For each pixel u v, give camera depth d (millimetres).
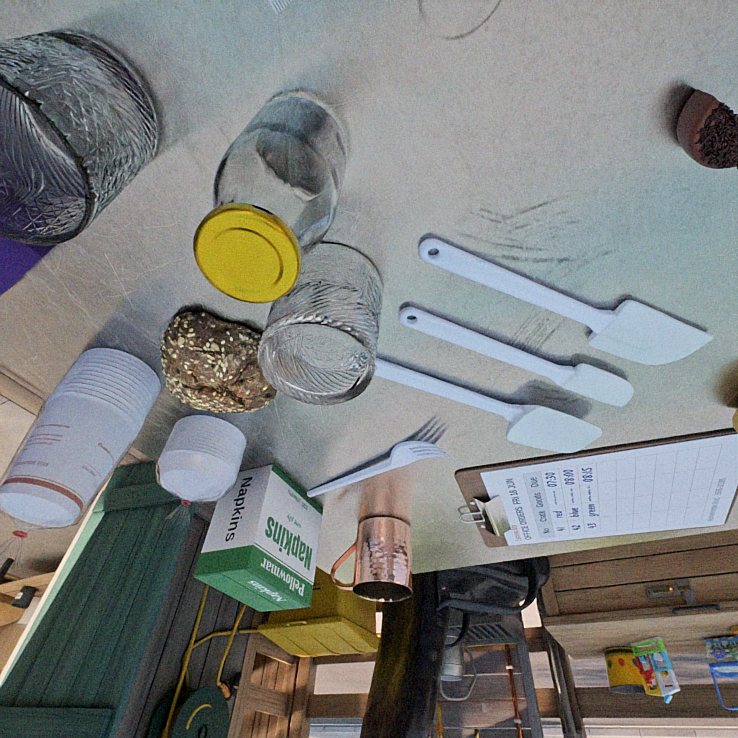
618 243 311
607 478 521
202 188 299
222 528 511
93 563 1824
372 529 617
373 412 463
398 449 501
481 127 263
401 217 306
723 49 230
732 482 512
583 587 1869
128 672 1444
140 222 320
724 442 459
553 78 243
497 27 229
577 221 301
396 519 628
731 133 231
